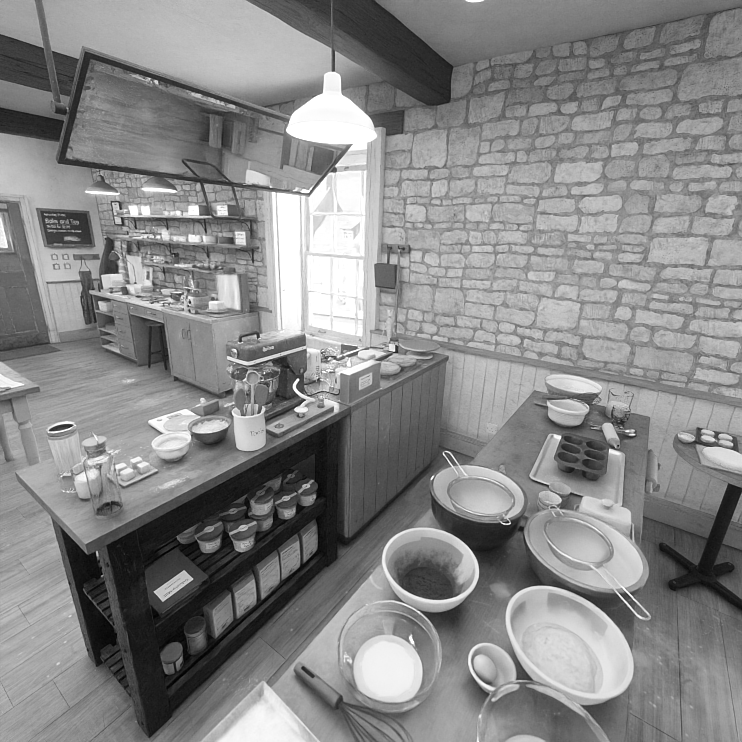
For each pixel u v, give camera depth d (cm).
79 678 165.3
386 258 351.9
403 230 336.8
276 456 174.3
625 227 248.7
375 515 264.4
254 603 188.1
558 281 277.9
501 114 272.9
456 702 76.4
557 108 253.6
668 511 266.6
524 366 300.0
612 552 98.0
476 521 102.9
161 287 578.7
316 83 325.9
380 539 246.5
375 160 327.5
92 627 164.3
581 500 127.7
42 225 577.2
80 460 142.2
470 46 252.9
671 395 251.4
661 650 185.5
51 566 218.5
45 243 584.3
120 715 153.5
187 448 152.1
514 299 297.6
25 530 243.2
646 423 197.8
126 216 537.4
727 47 206.0
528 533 103.3
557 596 89.8
